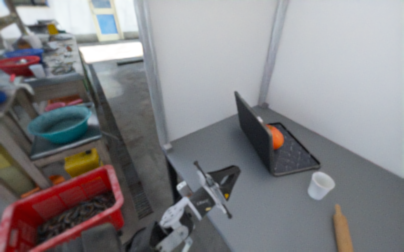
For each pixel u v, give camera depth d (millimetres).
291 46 1063
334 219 642
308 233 623
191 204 390
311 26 942
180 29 737
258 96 1346
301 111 1147
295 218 665
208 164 874
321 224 650
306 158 915
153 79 727
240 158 913
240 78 1119
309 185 788
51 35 3002
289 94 1177
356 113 903
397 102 767
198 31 791
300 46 1021
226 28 875
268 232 623
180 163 875
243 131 1062
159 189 1565
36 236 1235
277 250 578
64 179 1622
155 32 683
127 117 2497
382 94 798
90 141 1264
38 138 1276
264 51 1138
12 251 953
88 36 6417
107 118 2473
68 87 1540
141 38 650
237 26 911
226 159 905
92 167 1545
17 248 992
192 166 861
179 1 683
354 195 752
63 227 1195
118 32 6985
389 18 707
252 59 1103
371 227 645
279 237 610
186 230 359
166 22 691
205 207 392
